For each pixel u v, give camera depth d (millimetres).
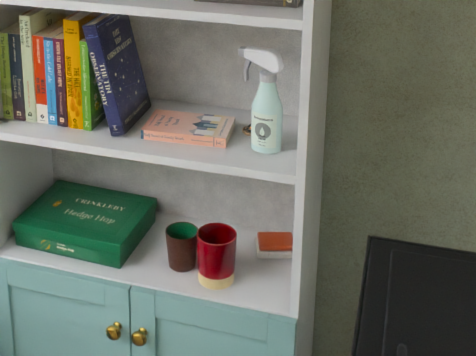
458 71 1490
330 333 1745
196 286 1491
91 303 1539
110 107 1476
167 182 1744
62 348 1598
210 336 1464
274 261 1574
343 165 1622
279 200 1663
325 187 1650
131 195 1728
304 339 1551
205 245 1455
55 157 1829
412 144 1560
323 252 1694
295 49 1557
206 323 1449
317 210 1583
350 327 1723
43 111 1551
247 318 1415
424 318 852
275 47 1570
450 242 1590
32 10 1554
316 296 1730
